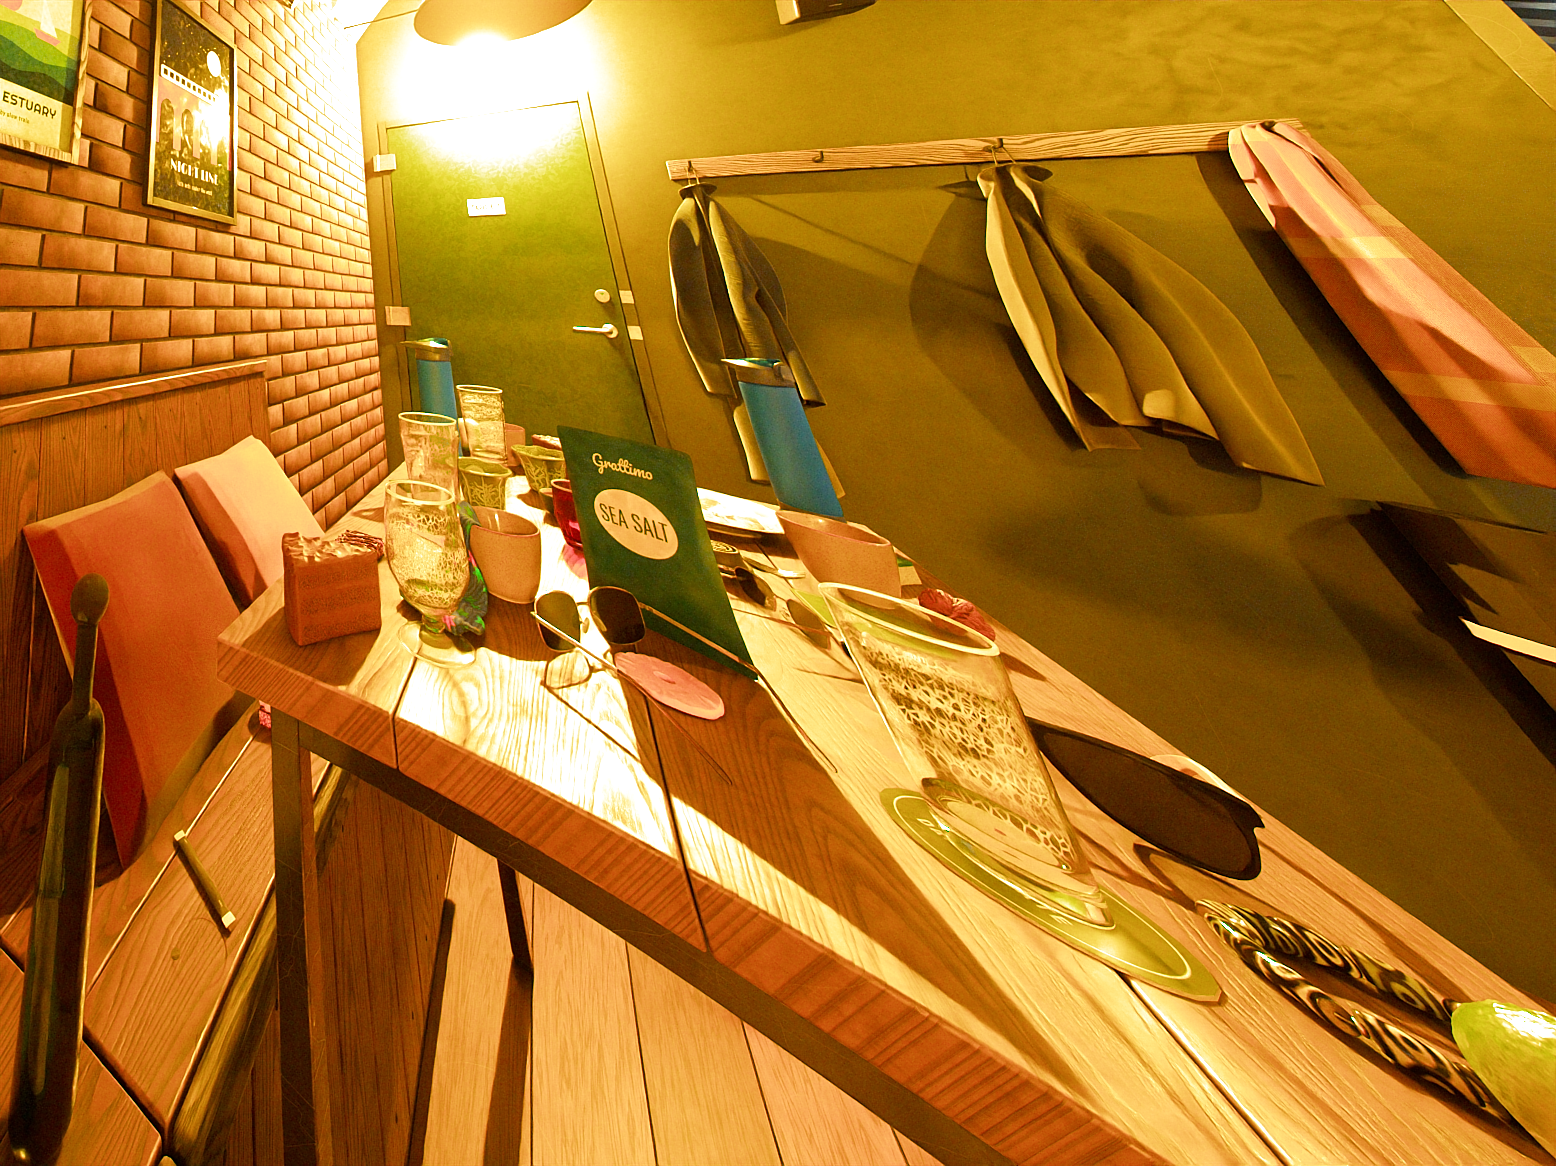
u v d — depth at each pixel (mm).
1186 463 1747
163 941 642
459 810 483
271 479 1365
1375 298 1659
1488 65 1741
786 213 2191
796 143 2227
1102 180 1903
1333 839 1609
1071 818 496
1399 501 1645
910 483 1921
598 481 690
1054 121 1970
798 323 2107
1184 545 1726
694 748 488
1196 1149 333
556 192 2595
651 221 2386
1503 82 1728
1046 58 2012
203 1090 551
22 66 1121
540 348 2479
